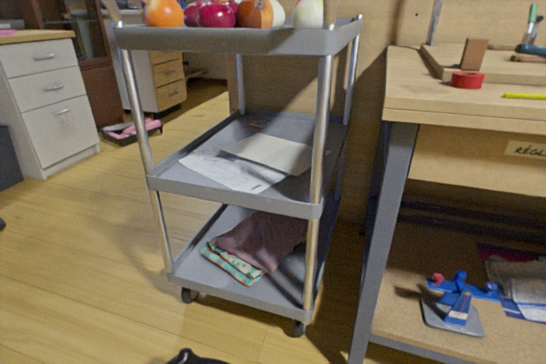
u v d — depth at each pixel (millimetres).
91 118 2003
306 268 744
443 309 743
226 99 3346
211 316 997
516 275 815
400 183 531
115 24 614
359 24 886
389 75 588
